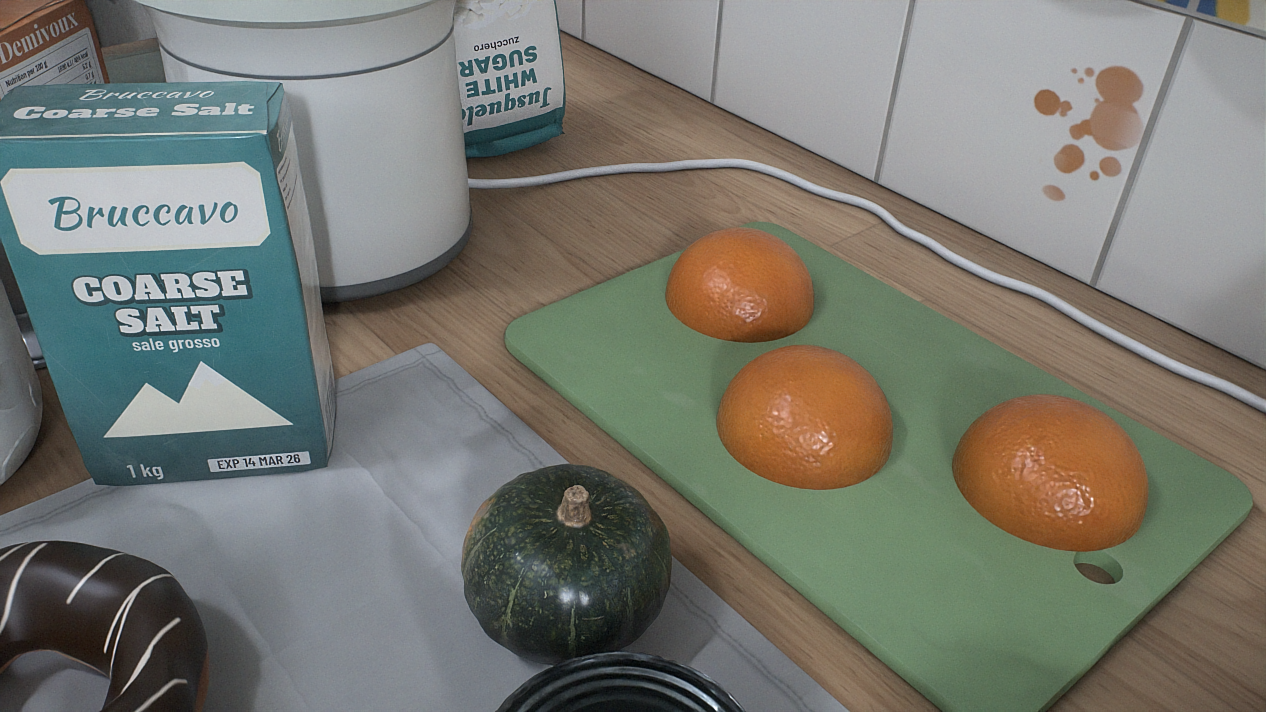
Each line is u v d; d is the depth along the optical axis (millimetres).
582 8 830
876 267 585
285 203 365
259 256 370
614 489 364
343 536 407
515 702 314
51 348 380
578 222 612
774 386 432
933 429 462
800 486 428
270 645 365
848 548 403
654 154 688
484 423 464
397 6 443
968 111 595
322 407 421
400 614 378
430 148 510
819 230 616
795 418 424
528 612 335
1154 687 367
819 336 515
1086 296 570
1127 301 562
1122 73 520
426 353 503
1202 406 496
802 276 518
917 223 628
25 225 350
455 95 524
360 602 381
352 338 512
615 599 338
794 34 673
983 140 594
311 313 402
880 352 507
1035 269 590
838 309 535
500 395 481
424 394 478
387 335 515
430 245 534
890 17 612
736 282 503
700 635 376
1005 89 572
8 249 355
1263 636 388
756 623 382
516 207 624
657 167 664
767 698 356
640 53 796
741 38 709
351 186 490
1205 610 396
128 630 330
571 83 778
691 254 523
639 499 366
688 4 737
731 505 419
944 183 625
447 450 449
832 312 533
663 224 614
